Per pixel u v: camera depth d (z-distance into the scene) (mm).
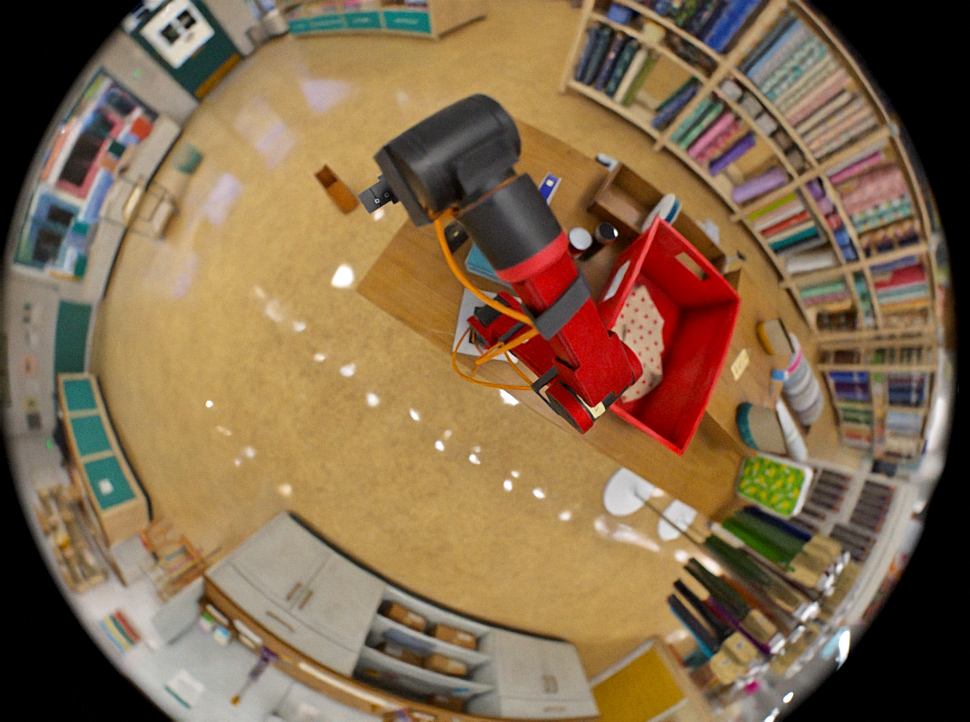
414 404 1424
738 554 418
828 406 1438
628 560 1390
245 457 1400
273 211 1462
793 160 618
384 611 1222
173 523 1346
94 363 1388
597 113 1507
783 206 955
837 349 1174
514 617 1369
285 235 1455
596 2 661
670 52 685
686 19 388
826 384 1448
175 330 1426
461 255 664
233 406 1412
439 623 1249
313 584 954
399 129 1487
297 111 1501
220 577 579
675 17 472
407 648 990
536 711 562
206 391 1413
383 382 1427
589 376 216
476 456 1417
